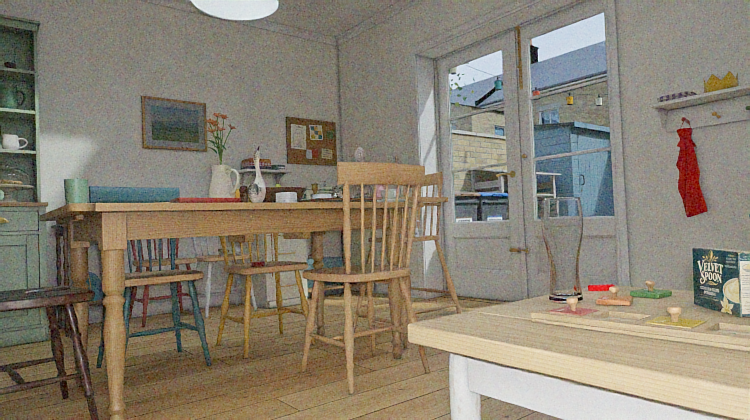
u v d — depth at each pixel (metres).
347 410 1.766
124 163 3.975
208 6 2.461
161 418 1.766
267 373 2.261
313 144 5.058
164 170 4.161
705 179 2.656
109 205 1.587
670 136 2.786
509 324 0.698
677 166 2.736
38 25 3.440
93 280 3.471
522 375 0.623
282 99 4.876
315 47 5.141
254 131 4.677
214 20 4.490
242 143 4.597
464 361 0.701
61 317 3.597
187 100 4.306
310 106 5.070
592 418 0.553
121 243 1.665
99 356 2.471
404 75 4.491
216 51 4.487
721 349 0.531
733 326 0.589
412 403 1.809
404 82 4.493
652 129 2.859
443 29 4.112
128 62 4.030
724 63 2.584
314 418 1.705
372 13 4.681
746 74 2.512
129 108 4.018
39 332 3.176
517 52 3.835
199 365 2.447
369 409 1.767
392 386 2.007
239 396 1.964
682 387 0.446
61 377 1.707
